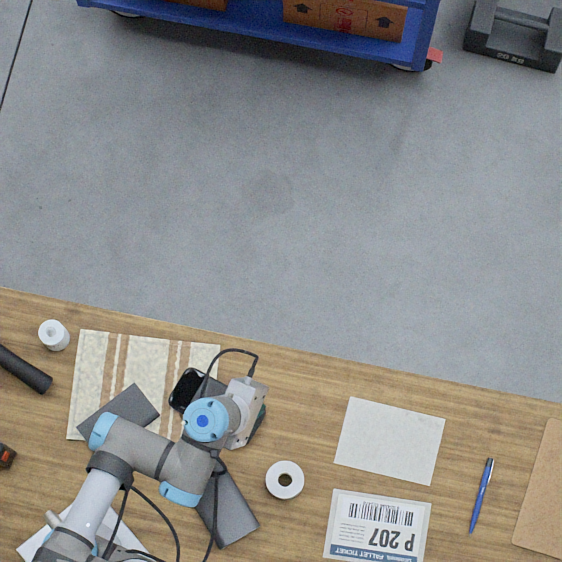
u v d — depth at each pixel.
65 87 3.466
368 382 2.427
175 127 3.439
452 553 2.360
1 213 3.393
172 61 3.479
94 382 2.426
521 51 3.419
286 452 2.401
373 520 2.371
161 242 3.374
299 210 3.390
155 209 3.393
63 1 3.519
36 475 2.394
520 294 3.339
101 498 1.994
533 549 2.357
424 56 3.212
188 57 3.481
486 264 3.357
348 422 2.411
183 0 3.319
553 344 3.312
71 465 2.398
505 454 2.397
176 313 3.335
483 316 3.328
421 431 2.406
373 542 2.363
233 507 2.368
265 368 2.434
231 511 2.367
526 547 2.358
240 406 2.097
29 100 3.459
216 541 2.358
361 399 2.420
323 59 3.477
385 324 3.325
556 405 2.416
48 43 3.493
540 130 3.432
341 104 3.450
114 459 2.013
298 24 3.332
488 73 3.467
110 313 2.458
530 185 3.400
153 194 3.401
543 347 3.310
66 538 1.951
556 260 3.358
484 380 3.294
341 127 3.437
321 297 3.341
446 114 3.443
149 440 2.033
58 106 3.454
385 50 3.315
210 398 2.018
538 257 3.360
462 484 2.386
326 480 2.390
